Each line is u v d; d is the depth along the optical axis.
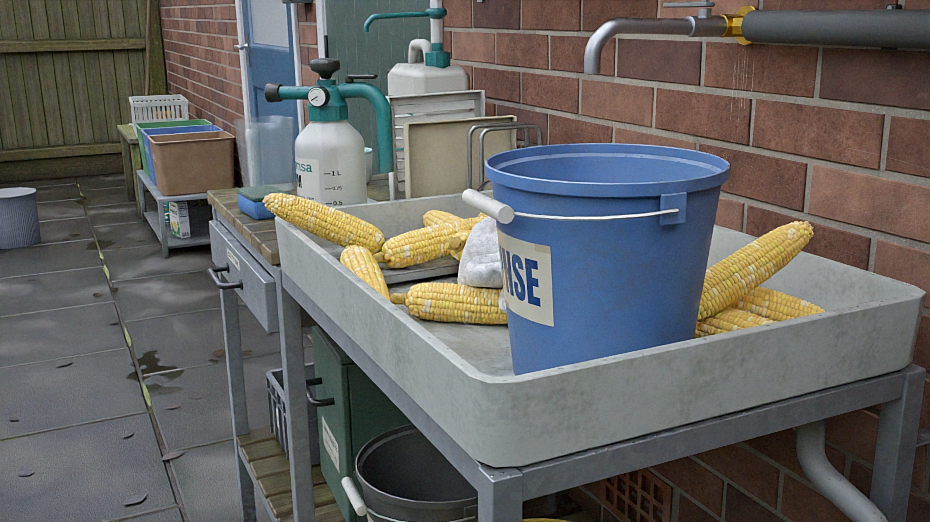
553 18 1.695
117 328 3.476
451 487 1.510
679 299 0.847
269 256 1.388
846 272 1.045
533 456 0.771
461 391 0.776
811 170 1.178
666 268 0.824
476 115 1.768
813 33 1.077
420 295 1.093
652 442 0.824
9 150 6.421
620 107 1.540
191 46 5.475
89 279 4.113
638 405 0.807
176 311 3.658
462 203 1.486
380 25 2.528
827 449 1.212
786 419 0.896
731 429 0.865
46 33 6.373
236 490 2.287
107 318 3.590
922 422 1.070
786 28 1.112
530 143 1.845
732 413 0.870
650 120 1.470
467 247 1.117
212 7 4.714
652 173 0.984
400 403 0.949
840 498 1.002
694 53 1.350
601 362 0.777
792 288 1.123
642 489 1.633
